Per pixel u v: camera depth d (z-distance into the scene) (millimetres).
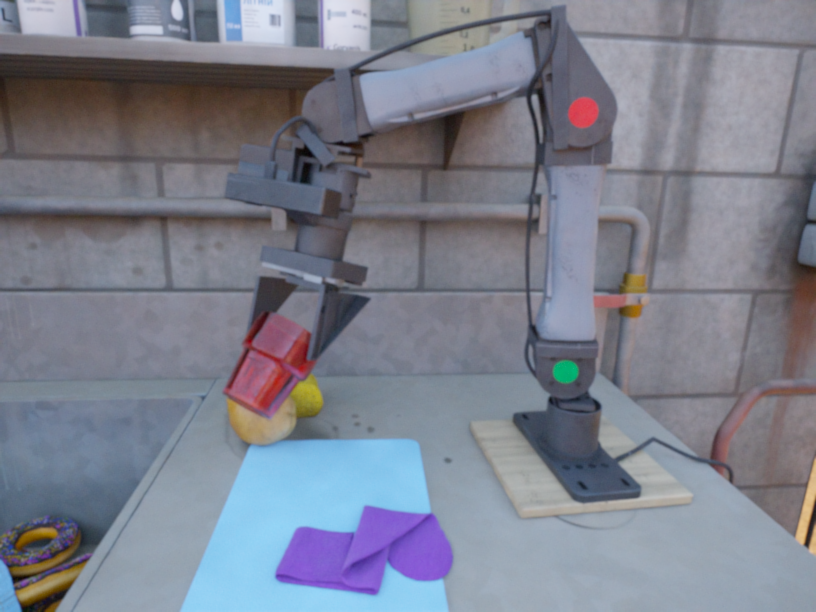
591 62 488
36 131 766
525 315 880
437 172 839
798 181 907
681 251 917
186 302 817
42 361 817
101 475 800
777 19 832
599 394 831
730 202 903
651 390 980
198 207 763
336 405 769
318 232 574
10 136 766
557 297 563
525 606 426
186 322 824
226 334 836
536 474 588
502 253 884
